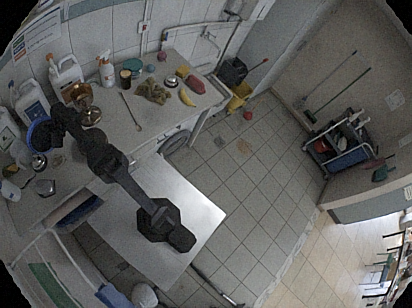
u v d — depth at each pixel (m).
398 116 1.523
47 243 0.737
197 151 1.967
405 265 1.451
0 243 0.234
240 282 1.556
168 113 0.994
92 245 1.257
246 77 2.186
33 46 0.424
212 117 2.222
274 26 1.529
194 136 1.734
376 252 2.474
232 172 2.015
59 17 0.432
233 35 1.584
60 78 0.616
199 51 1.525
